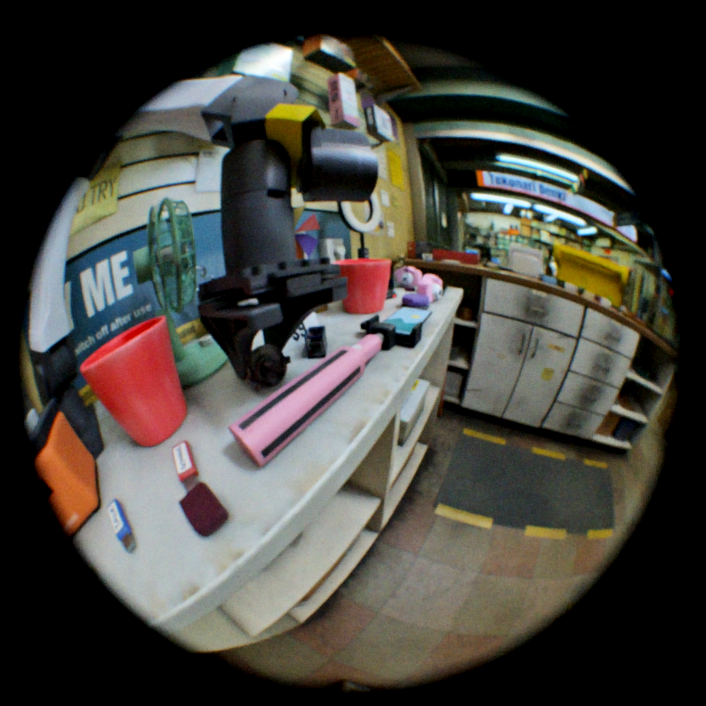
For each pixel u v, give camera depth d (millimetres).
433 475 913
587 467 565
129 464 98
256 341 310
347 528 375
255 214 102
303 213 511
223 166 82
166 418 130
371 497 444
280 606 189
